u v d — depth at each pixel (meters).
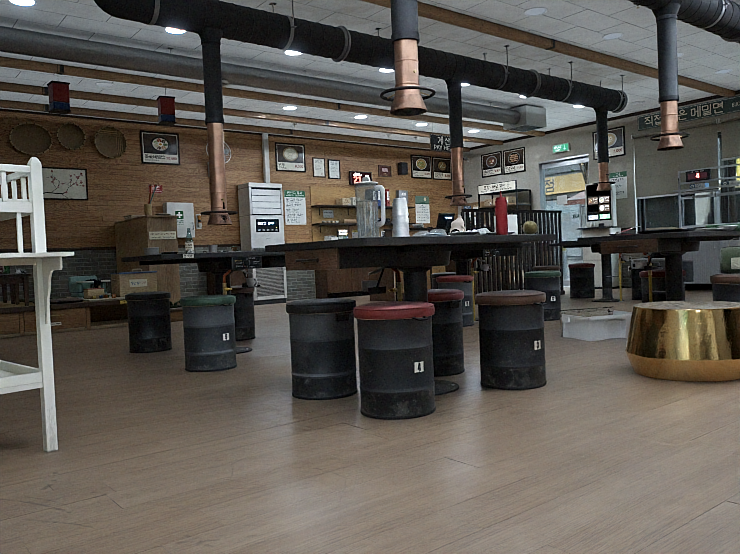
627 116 10.218
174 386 3.513
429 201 12.691
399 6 3.075
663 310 3.129
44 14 5.269
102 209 8.907
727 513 1.561
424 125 10.394
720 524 1.501
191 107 8.394
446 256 3.077
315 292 11.027
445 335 3.475
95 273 8.848
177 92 7.808
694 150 9.426
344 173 11.430
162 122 7.205
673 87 4.628
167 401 3.132
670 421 2.393
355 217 11.552
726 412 2.488
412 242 2.625
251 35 4.882
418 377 2.611
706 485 1.745
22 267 8.300
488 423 2.477
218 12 4.667
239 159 10.181
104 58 5.767
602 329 4.572
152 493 1.866
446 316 3.475
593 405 2.687
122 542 1.541
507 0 5.391
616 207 10.464
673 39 4.620
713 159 9.226
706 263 8.840
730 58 7.368
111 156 8.958
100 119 8.877
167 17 4.481
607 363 3.653
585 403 2.728
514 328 3.044
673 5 4.589
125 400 3.199
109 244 8.964
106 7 4.279
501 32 5.955
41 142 8.435
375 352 2.608
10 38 5.294
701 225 9.325
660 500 1.656
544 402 2.778
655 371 3.155
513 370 3.052
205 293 9.826
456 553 1.411
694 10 4.772
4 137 8.179
